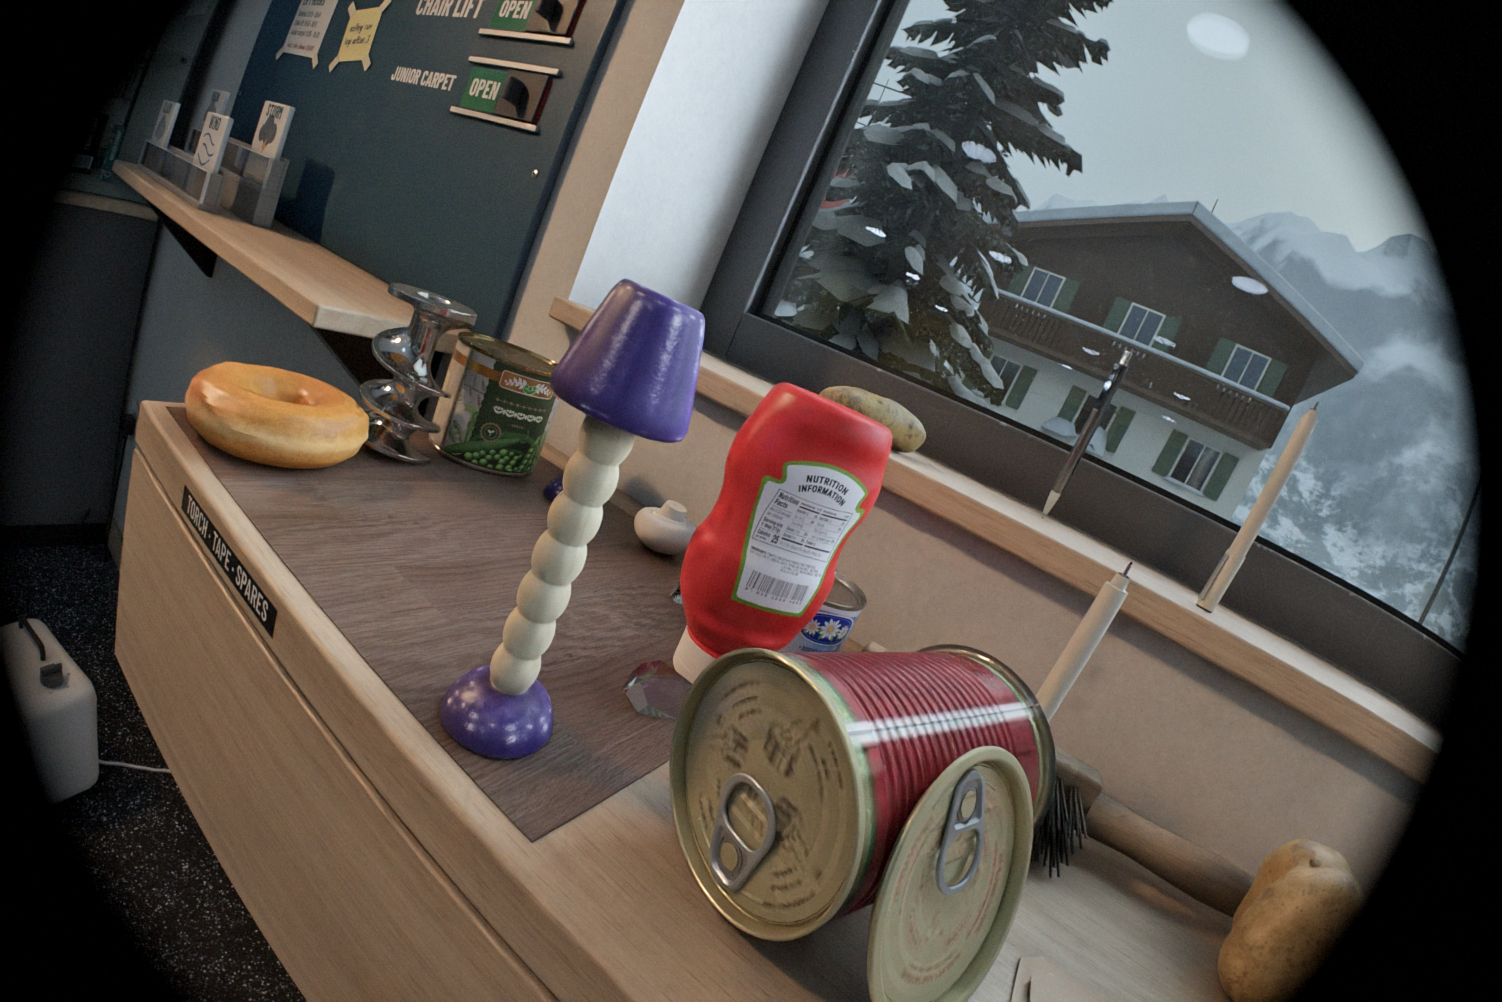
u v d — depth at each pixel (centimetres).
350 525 32.3
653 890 19.8
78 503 126.8
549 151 60.3
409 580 30.1
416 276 70.6
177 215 67.0
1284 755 34.1
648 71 55.9
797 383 71.0
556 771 22.9
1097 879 29.9
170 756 33.2
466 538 36.6
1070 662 26.0
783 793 19.3
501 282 63.6
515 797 20.9
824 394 47.6
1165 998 23.0
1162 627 36.0
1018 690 25.0
